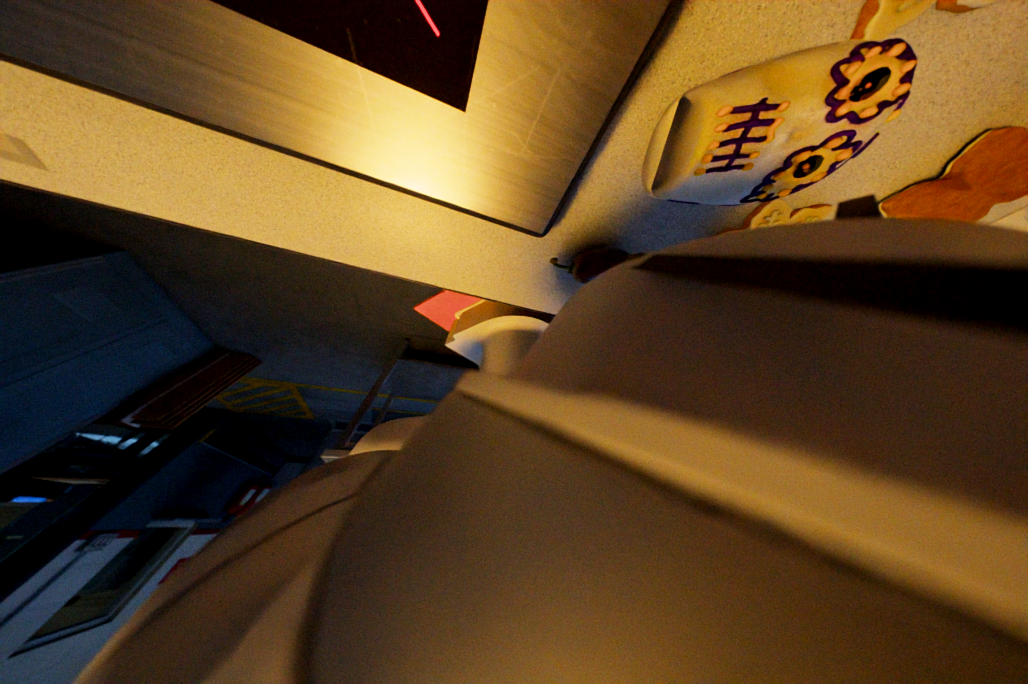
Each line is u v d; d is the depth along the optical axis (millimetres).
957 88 122
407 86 96
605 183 155
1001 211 171
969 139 138
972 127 134
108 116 129
